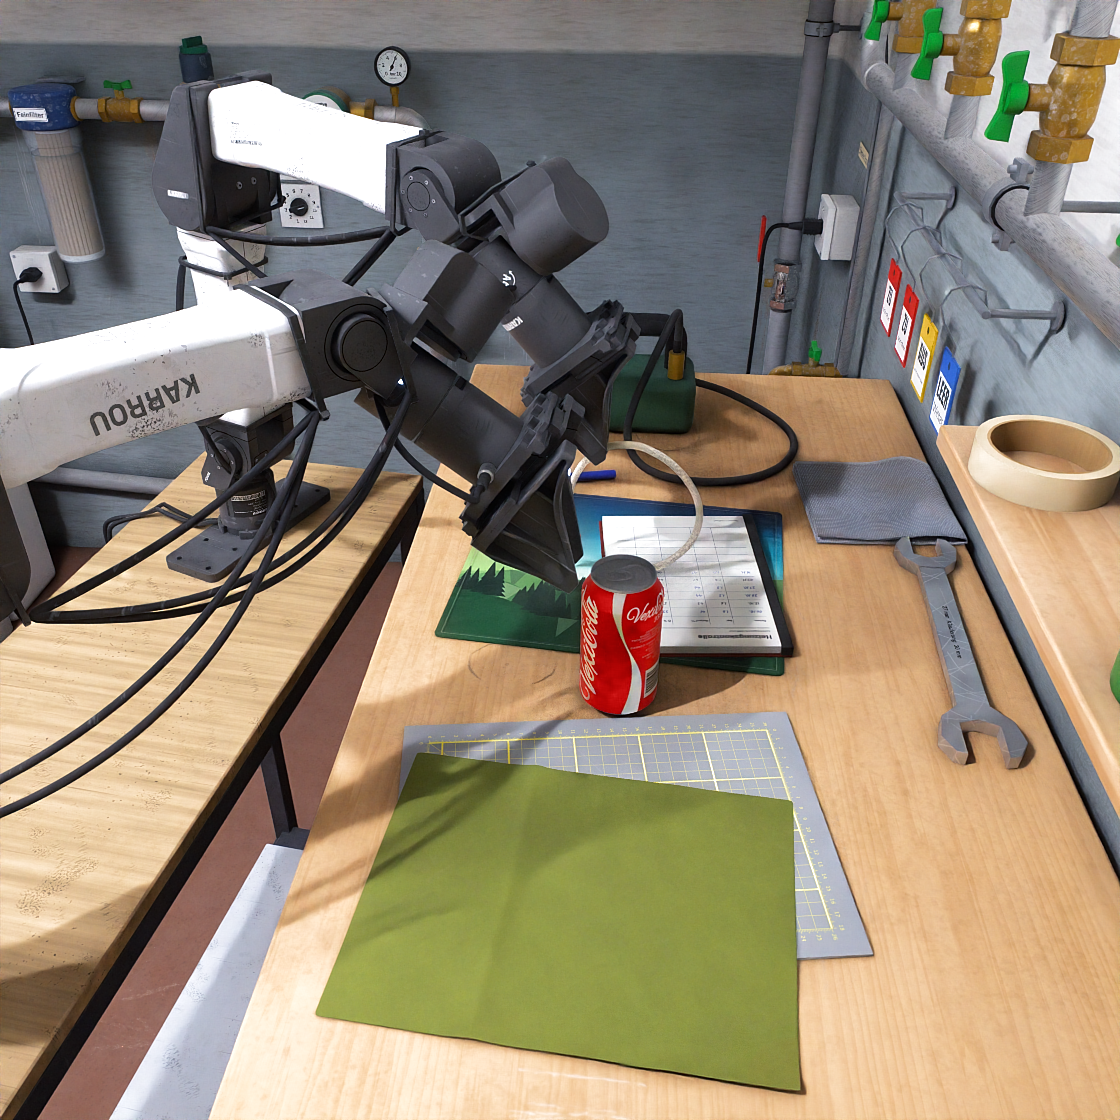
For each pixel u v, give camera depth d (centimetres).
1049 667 58.0
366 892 67.1
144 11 190.7
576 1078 57.2
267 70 194.9
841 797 74.6
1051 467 74.8
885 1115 55.7
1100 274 57.0
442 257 66.9
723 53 187.6
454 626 90.6
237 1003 129.4
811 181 198.7
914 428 127.7
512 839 70.5
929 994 61.7
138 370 55.3
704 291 212.5
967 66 81.8
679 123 194.8
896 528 103.1
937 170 123.6
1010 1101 56.4
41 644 97.7
